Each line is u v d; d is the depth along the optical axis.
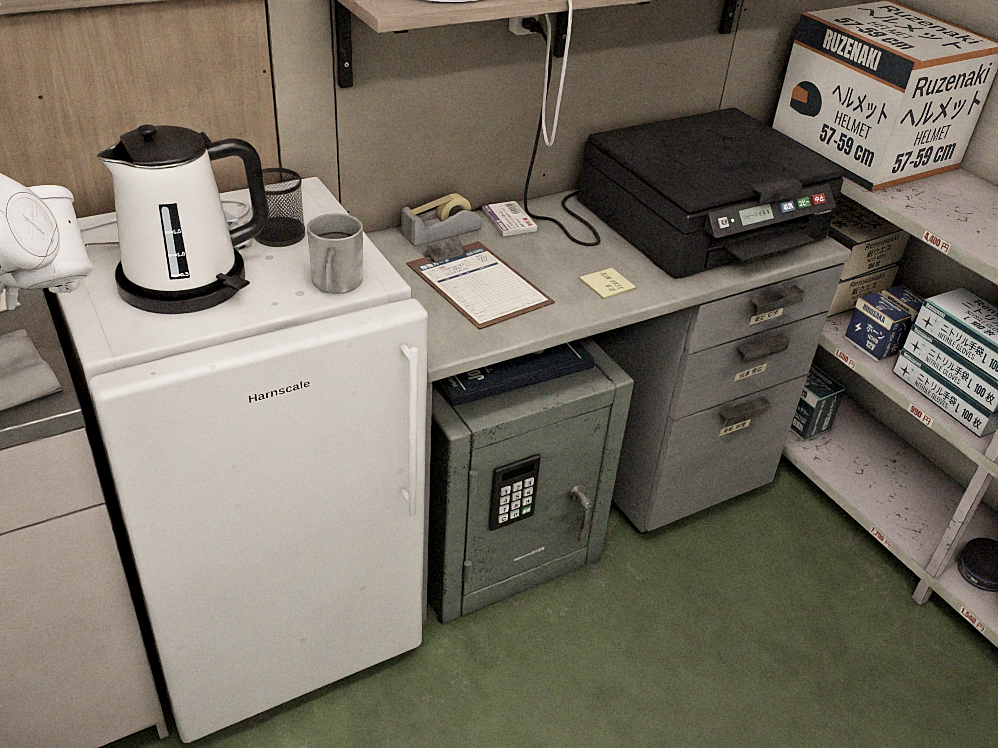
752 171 1.816
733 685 1.906
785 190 1.750
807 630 2.025
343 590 1.660
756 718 1.850
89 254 1.448
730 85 2.113
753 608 2.062
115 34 1.430
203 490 1.372
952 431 1.905
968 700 1.914
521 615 2.008
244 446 1.363
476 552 1.891
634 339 1.993
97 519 1.362
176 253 1.299
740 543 2.210
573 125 1.958
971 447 1.869
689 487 2.130
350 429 1.448
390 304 1.401
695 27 1.971
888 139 1.876
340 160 1.737
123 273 1.355
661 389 1.953
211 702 1.655
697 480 2.130
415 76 1.716
